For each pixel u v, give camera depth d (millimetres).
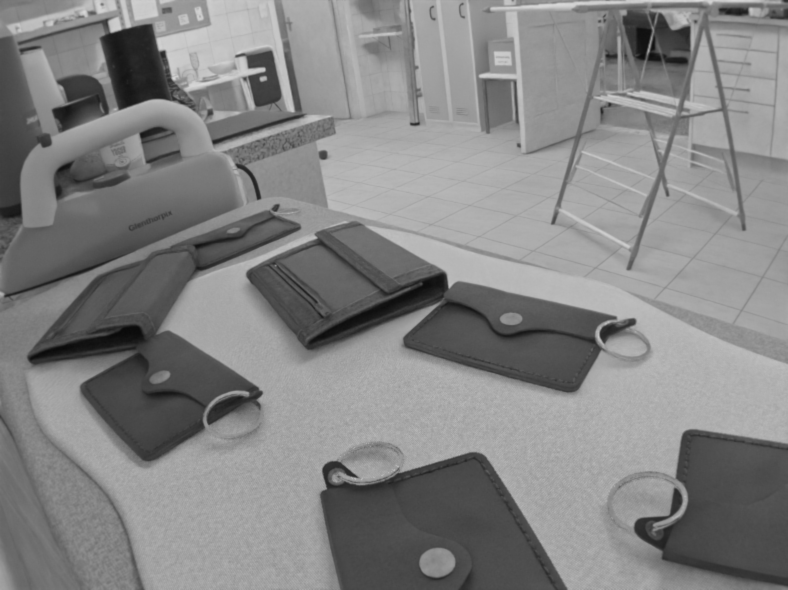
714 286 1950
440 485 224
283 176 851
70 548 221
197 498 238
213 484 245
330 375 309
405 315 354
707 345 281
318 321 334
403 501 219
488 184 3235
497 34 4172
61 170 894
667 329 299
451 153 3916
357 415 277
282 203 587
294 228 507
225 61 4346
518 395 273
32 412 314
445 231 2714
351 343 334
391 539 200
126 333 372
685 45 7062
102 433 287
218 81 3762
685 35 6345
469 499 215
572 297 343
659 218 2533
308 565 203
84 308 398
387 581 184
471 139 4194
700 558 169
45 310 442
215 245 497
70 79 1353
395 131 4759
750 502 186
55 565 425
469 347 306
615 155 3453
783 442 213
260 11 4396
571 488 217
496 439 249
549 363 283
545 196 2955
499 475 230
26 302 464
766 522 173
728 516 181
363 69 5298
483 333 315
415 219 2903
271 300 375
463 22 3984
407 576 184
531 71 3454
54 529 234
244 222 533
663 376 267
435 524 207
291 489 239
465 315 334
